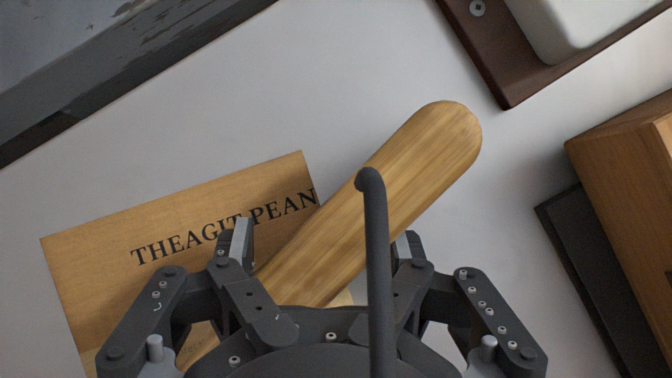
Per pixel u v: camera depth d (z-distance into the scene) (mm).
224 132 320
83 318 310
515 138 329
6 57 449
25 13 451
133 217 312
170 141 318
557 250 328
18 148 1189
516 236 329
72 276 310
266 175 317
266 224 316
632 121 268
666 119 240
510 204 329
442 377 198
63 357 313
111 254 311
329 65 324
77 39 453
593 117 332
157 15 482
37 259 313
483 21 317
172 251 313
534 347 211
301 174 318
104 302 311
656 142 242
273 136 321
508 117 329
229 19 631
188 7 512
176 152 318
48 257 309
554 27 290
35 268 313
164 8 477
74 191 314
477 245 327
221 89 320
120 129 316
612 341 329
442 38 328
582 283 329
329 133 323
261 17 322
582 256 316
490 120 329
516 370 203
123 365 199
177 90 318
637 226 283
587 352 331
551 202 328
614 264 317
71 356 313
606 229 312
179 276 244
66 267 310
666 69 335
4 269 312
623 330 316
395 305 221
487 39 317
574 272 329
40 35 451
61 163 314
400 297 225
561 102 331
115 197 316
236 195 316
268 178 317
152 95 318
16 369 311
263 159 321
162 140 318
